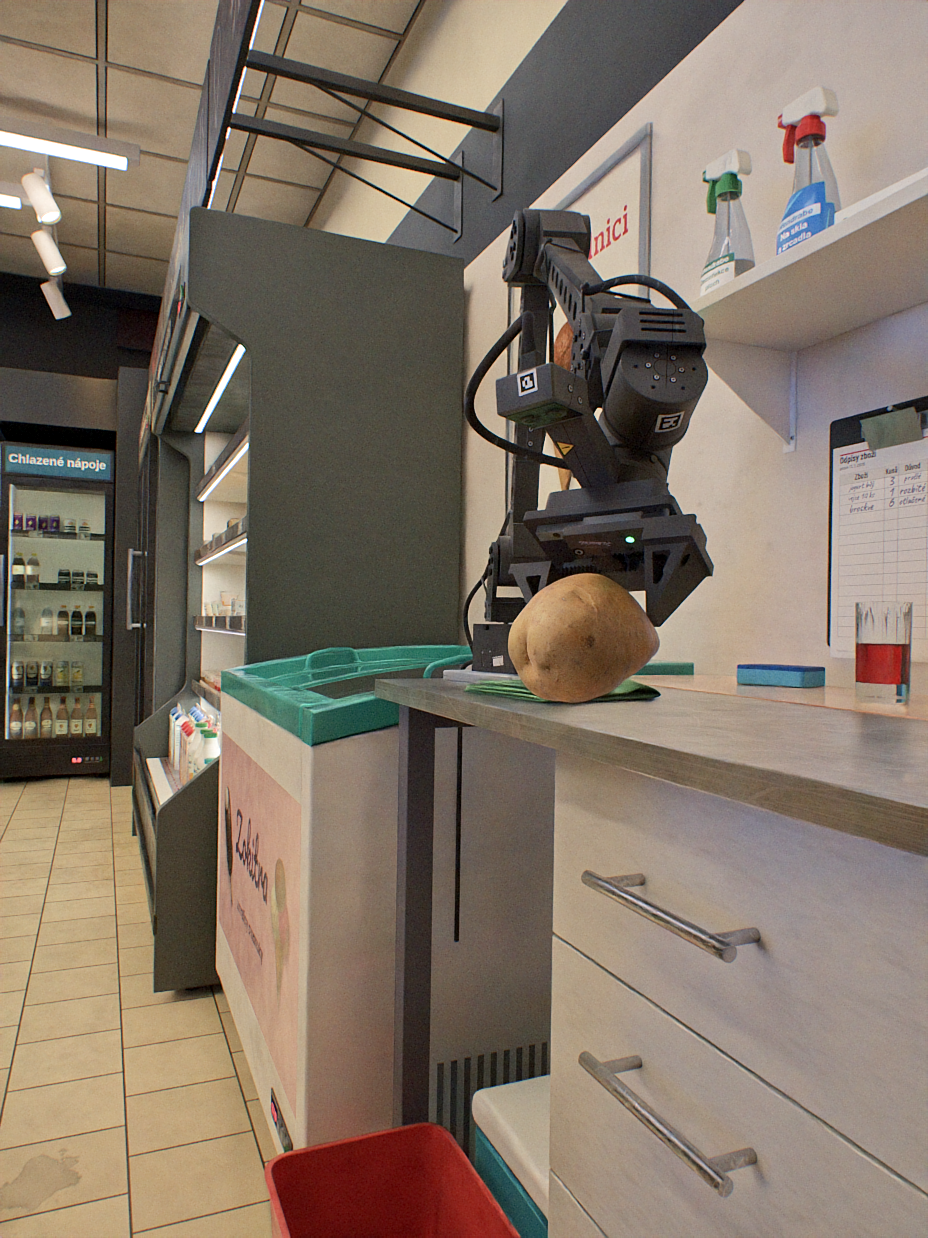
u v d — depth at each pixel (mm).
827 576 1239
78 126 3658
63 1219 1371
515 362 2195
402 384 2381
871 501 1168
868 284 1048
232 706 1938
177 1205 1408
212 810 2185
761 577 1369
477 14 2476
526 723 776
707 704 897
